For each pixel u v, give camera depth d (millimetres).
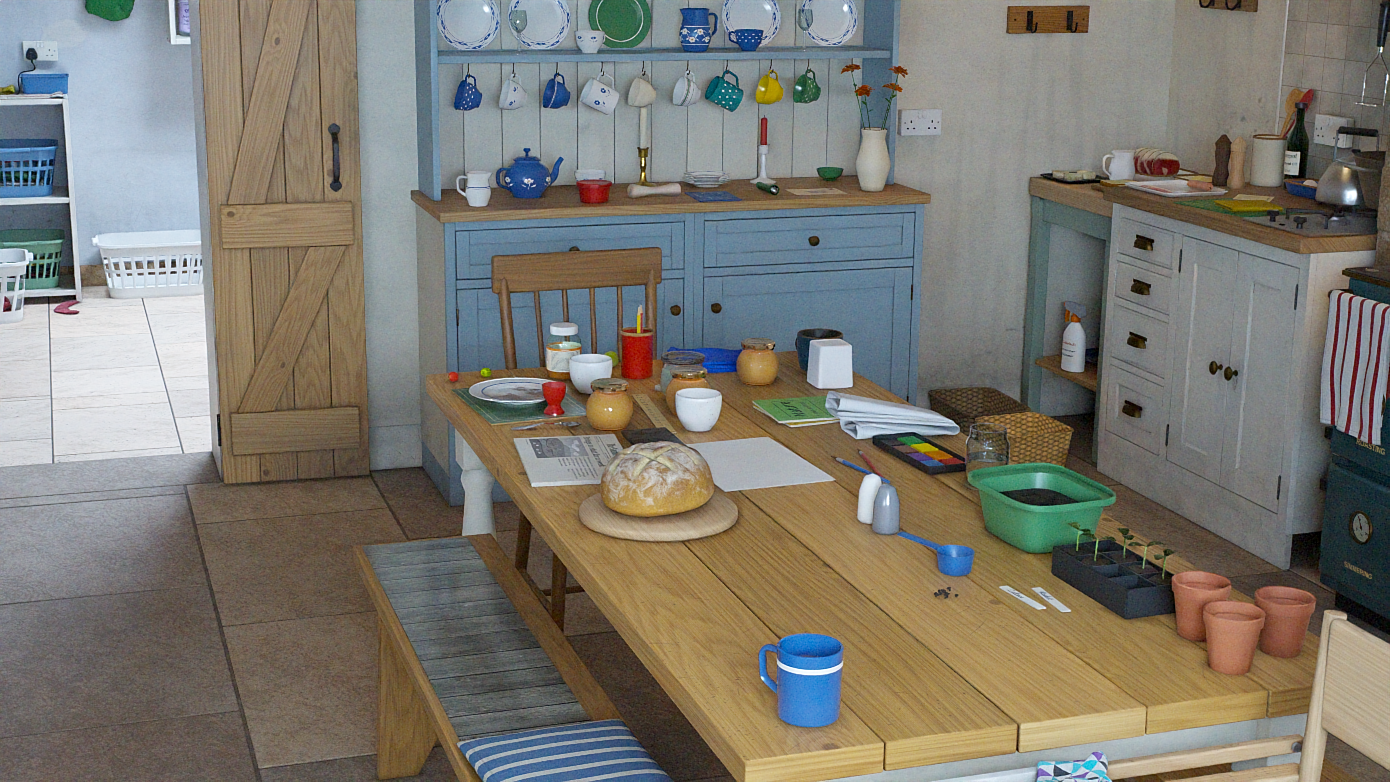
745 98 6079
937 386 6558
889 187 5996
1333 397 4653
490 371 4038
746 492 3260
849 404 3584
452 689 3171
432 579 3691
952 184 6406
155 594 4885
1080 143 6522
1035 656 2552
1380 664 2146
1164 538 5422
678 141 6042
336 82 5598
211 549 5234
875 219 5838
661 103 5995
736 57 5809
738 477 3341
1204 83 6376
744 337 5801
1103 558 2822
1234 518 5369
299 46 5526
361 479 5892
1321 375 4676
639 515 3029
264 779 3856
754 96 6087
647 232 5615
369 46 5684
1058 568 2849
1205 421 5481
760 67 6070
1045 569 2895
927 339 6515
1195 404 5524
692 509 3098
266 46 5501
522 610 3540
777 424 3698
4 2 8434
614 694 4296
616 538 3013
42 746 3994
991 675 2487
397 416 5983
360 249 5735
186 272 8950
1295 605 2527
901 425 3600
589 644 4587
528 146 5892
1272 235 5047
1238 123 6209
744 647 2572
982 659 2540
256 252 5654
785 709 2325
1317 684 2256
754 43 5851
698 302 5718
